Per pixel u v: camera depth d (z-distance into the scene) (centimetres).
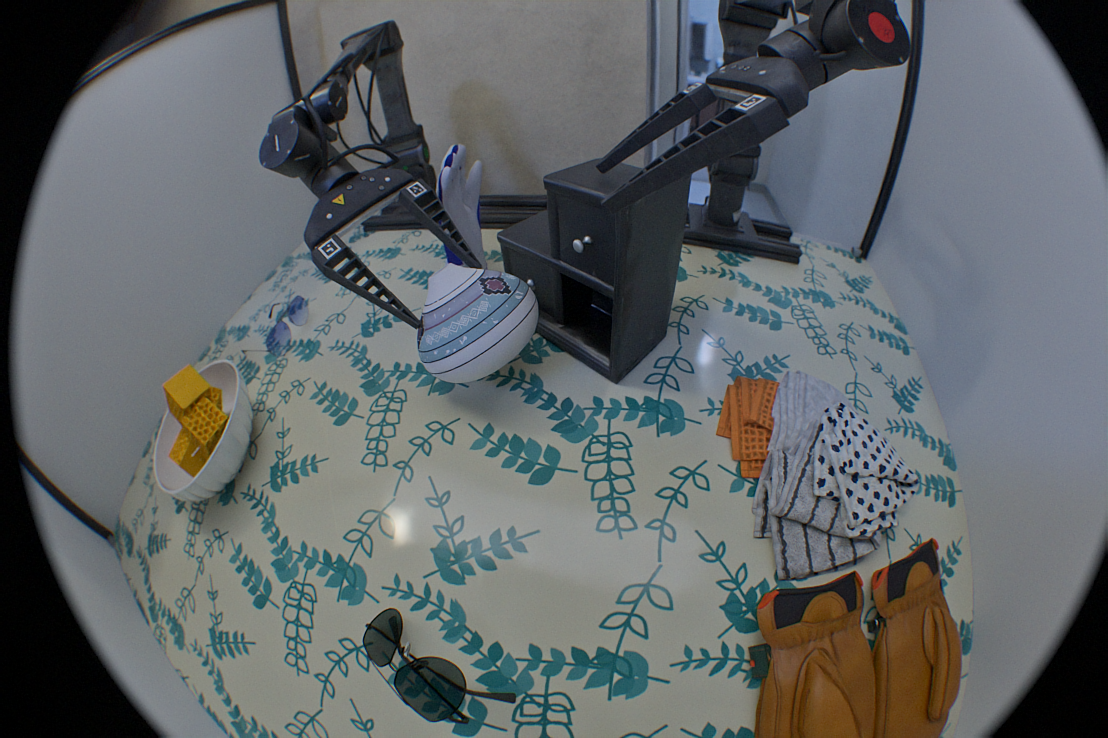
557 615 25.6
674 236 34.8
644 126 28.8
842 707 11.5
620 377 41.6
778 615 21.2
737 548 28.5
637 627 24.4
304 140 25.1
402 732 15.9
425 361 34.1
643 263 32.6
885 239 53.0
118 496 21.8
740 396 38.4
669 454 36.0
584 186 30.8
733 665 20.7
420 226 71.6
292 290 61.6
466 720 14.2
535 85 65.1
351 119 74.5
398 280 59.5
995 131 15.7
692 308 50.9
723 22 34.8
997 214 20.6
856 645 16.6
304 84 64.5
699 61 386.5
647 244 31.4
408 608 25.2
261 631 19.6
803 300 51.9
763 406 36.2
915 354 42.6
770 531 28.6
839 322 48.2
